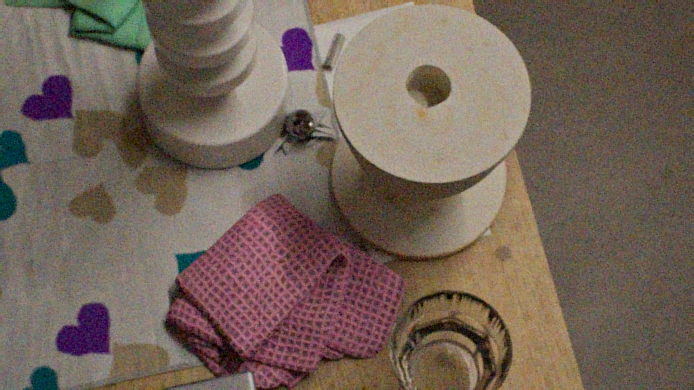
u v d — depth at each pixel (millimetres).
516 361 1111
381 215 1134
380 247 1132
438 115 1008
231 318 1088
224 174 1163
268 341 1097
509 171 1166
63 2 1210
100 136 1174
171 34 1036
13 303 1124
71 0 1202
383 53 1025
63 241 1142
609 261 2088
